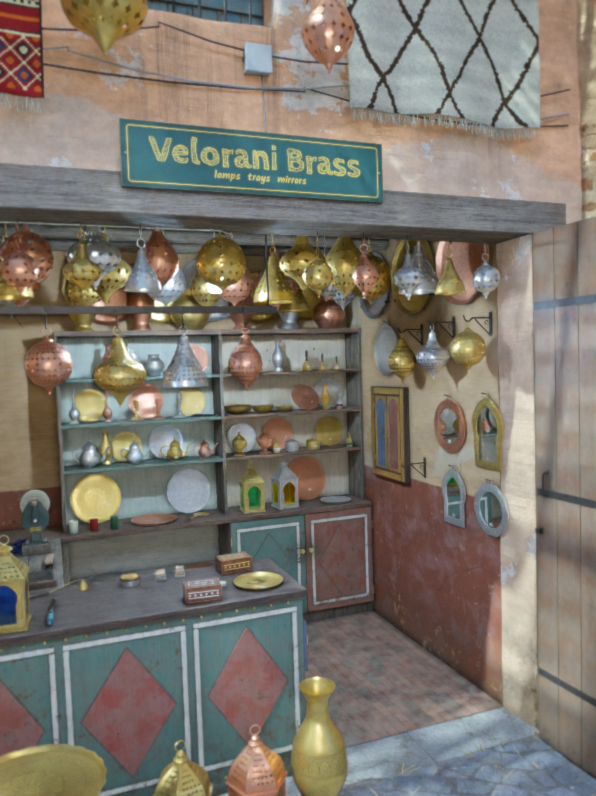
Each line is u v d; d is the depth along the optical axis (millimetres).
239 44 2483
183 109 2424
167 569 4286
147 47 2365
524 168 2976
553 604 2905
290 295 3367
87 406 4219
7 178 2204
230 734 2724
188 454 4482
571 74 3051
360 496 4747
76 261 2403
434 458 3844
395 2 2643
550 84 3008
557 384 2822
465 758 2913
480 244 3331
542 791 2672
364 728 3183
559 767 2829
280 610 2778
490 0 2796
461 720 3225
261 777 2460
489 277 3035
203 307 2886
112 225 2533
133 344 4327
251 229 2705
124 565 4353
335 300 4300
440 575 3841
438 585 3866
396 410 4158
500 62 2833
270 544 4359
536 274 2906
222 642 2698
